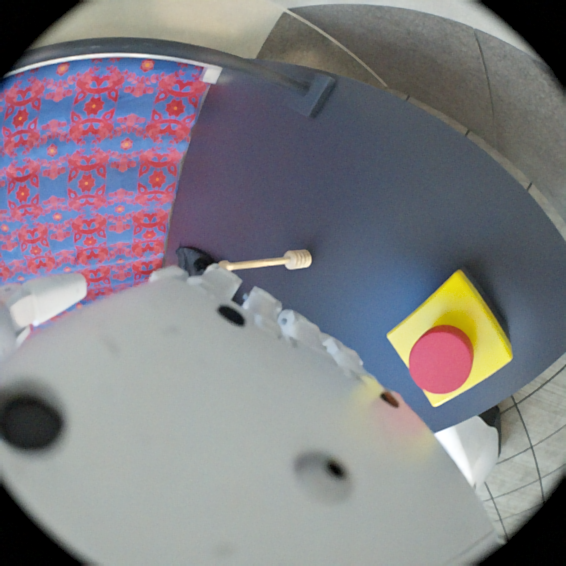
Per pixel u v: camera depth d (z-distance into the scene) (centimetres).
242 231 37.7
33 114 18.8
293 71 23.4
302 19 37.7
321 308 27.1
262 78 18.1
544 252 8.6
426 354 10.8
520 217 9.9
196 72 37.8
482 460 38.2
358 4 19.6
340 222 23.4
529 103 13.0
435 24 13.8
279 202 30.0
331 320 26.1
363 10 21.3
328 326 26.6
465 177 12.9
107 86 28.8
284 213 29.6
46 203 38.3
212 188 44.6
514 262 10.9
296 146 26.0
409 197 17.2
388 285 20.3
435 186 15.2
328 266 25.5
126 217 63.5
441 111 57.8
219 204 42.9
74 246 55.5
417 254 17.6
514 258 10.9
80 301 72.6
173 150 54.1
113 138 40.4
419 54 29.1
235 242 39.8
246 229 36.7
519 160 36.5
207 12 27.3
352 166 20.9
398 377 20.1
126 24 19.3
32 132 22.3
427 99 56.4
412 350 11.5
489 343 9.5
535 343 9.4
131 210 62.6
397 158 17.2
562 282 7.3
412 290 18.4
